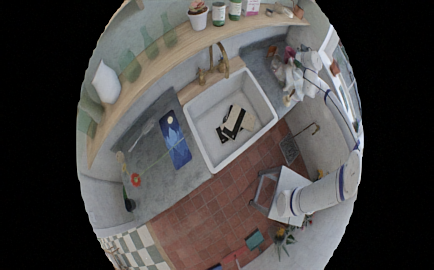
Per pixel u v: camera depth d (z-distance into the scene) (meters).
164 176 0.771
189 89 0.884
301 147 1.637
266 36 0.904
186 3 0.381
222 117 1.097
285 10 0.512
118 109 0.371
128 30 0.284
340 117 0.357
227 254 1.426
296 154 1.709
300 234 1.105
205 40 0.427
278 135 1.768
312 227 0.991
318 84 0.514
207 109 1.085
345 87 0.622
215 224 1.525
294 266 0.723
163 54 0.416
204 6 0.345
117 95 0.365
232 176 1.655
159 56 0.415
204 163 0.792
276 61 0.827
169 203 0.737
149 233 1.448
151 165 0.762
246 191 1.615
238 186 1.629
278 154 1.712
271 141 1.750
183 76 0.801
